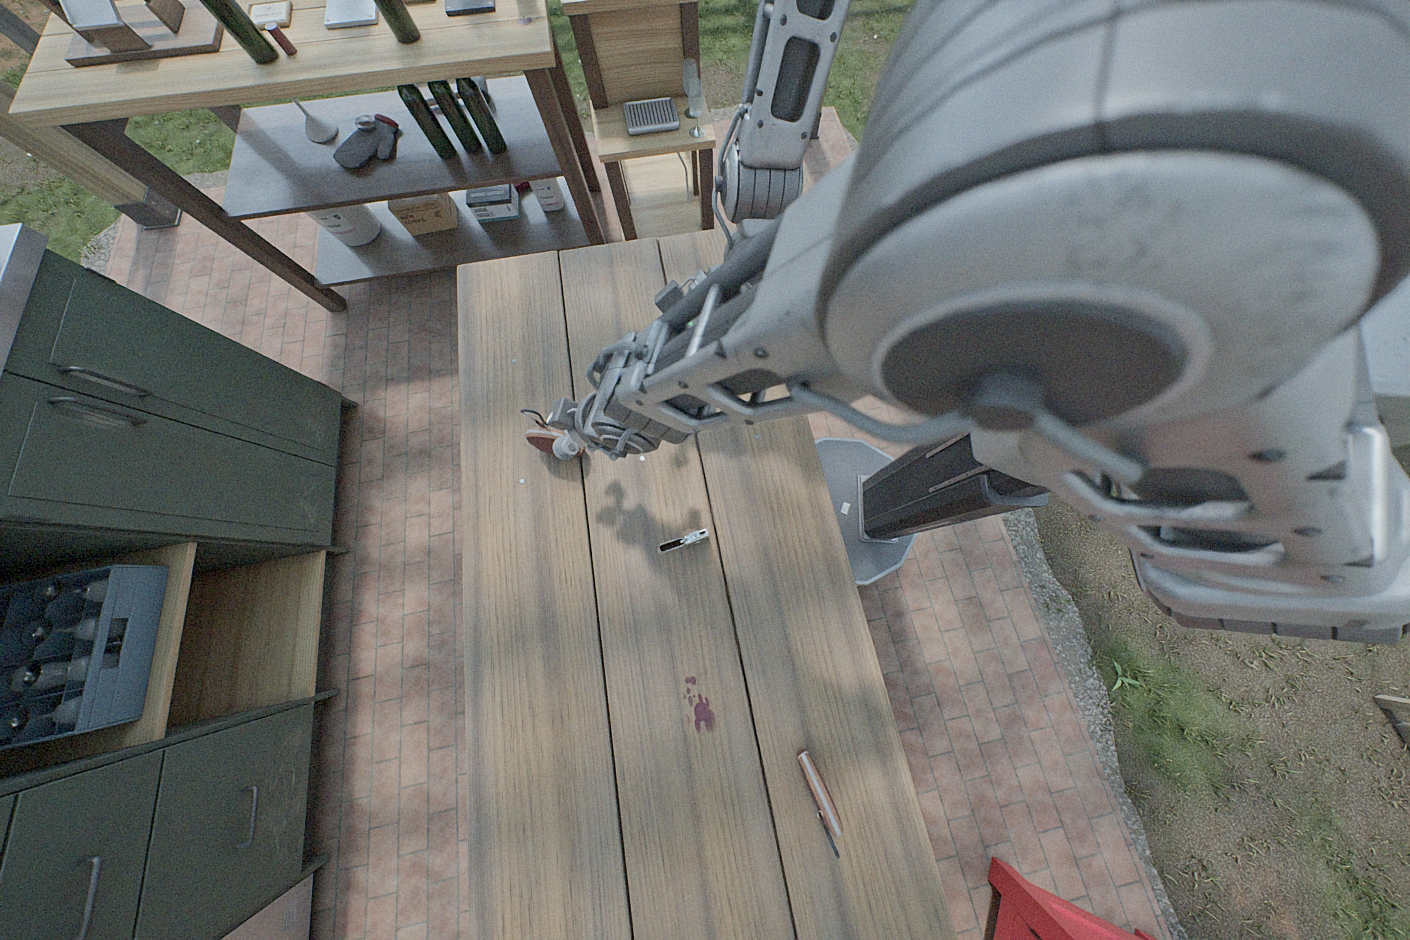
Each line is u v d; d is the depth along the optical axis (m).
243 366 1.299
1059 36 0.056
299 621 1.391
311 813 1.314
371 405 1.750
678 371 0.188
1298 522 0.126
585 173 2.017
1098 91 0.050
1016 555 1.600
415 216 1.751
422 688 1.436
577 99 2.327
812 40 0.317
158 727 0.978
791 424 0.679
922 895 0.498
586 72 1.392
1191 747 1.417
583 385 0.696
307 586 1.424
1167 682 1.476
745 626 0.586
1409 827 1.357
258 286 1.922
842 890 0.499
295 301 1.900
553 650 0.574
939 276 0.070
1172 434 0.102
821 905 0.494
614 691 0.560
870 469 1.426
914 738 1.410
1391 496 0.167
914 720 1.426
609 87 1.457
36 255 0.907
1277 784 1.388
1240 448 0.099
